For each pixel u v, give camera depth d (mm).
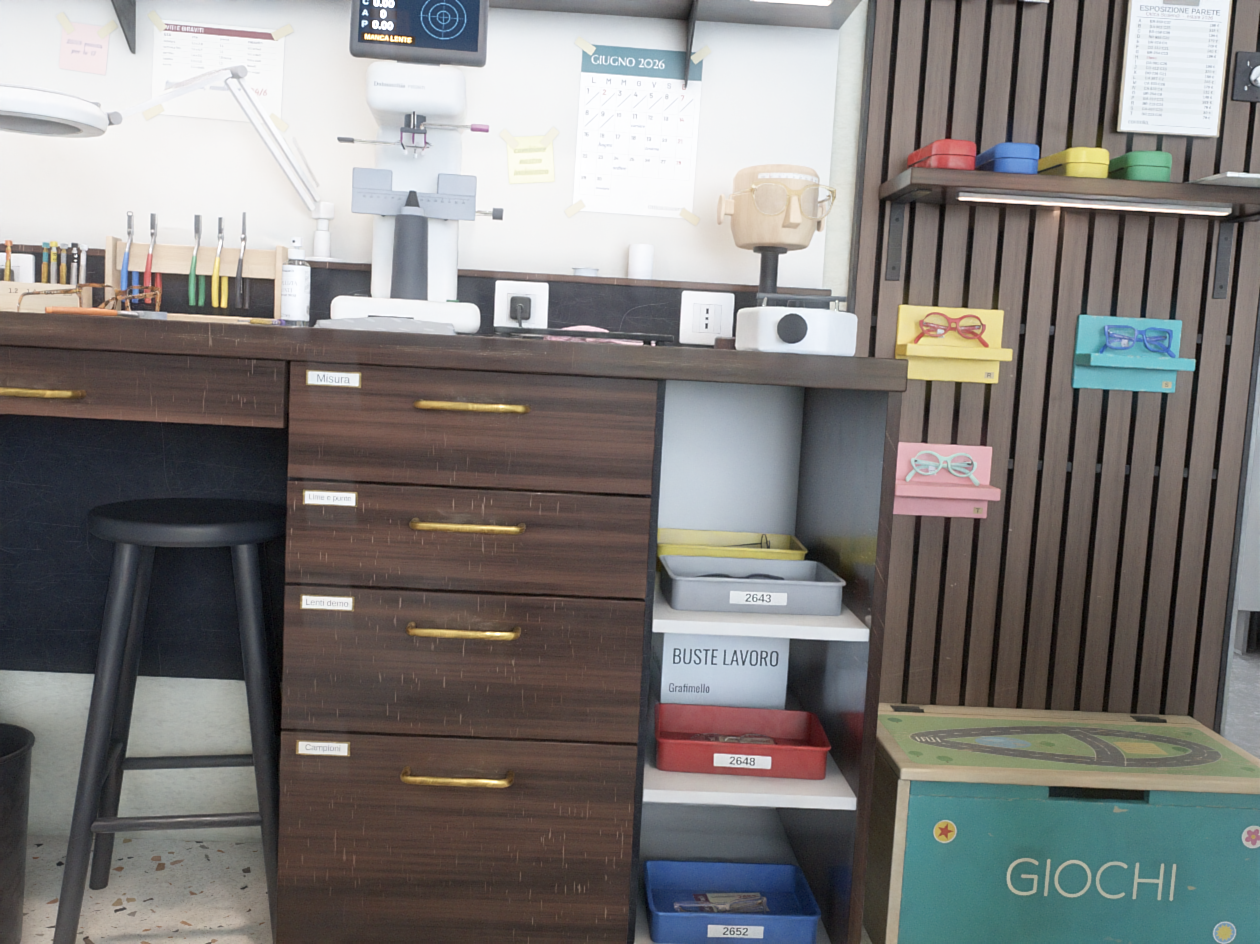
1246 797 1775
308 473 1463
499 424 1465
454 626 1488
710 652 1880
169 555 2018
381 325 1507
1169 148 2003
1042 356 2032
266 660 1692
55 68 1950
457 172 1778
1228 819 1778
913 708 2039
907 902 1775
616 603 1492
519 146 1985
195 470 2005
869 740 1521
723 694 1889
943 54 1975
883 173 2012
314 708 1493
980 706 2091
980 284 2016
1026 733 1948
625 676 1502
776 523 2064
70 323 1416
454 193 1724
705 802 1528
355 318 1507
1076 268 2018
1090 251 2025
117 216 1977
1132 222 2013
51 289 1770
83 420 1991
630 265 1959
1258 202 1817
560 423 1467
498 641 1492
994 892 1778
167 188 1975
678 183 2000
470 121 1980
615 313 1941
